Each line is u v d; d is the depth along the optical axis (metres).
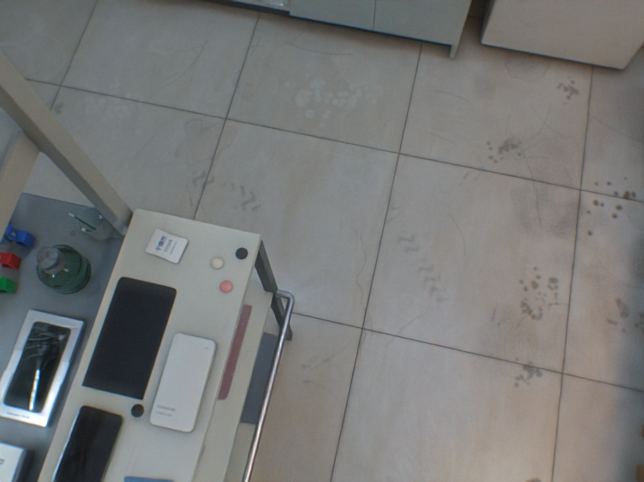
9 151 0.731
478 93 2.097
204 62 2.146
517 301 1.854
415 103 2.086
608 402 1.755
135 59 2.152
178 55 2.156
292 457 1.710
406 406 1.754
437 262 1.897
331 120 2.066
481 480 1.687
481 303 1.853
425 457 1.708
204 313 0.970
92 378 0.934
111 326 0.961
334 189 1.981
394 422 1.740
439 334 1.822
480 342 1.814
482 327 1.829
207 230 1.017
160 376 0.938
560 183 1.983
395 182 1.988
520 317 1.838
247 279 0.988
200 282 0.987
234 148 2.033
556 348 1.806
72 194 1.981
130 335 0.956
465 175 1.995
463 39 2.171
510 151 2.023
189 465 0.895
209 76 2.127
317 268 1.893
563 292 1.863
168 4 2.230
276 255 1.908
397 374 1.784
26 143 0.753
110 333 0.957
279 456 1.711
